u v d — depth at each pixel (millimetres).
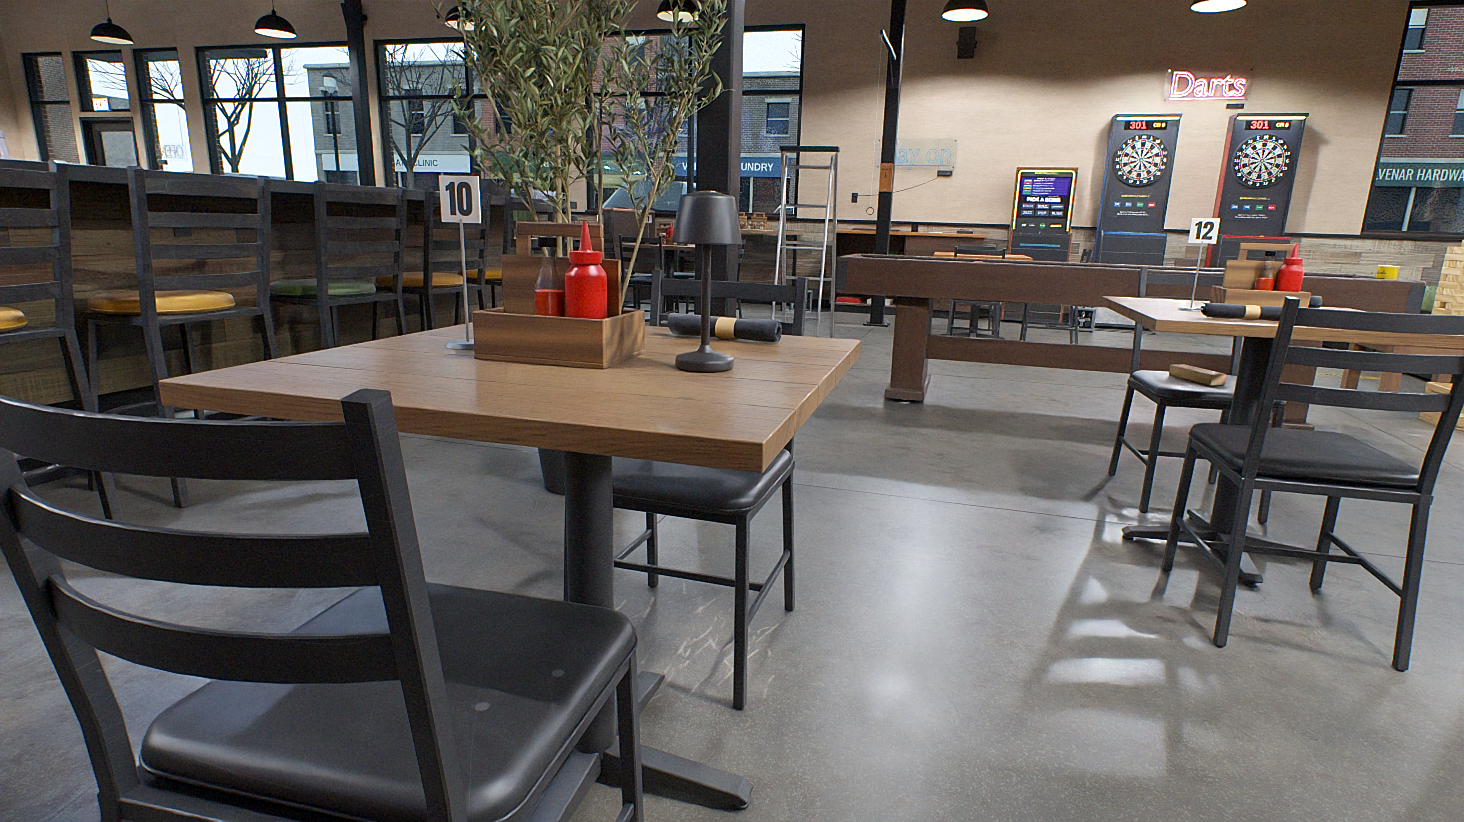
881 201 7587
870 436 3667
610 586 1284
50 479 2727
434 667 590
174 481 2504
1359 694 1694
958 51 8235
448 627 959
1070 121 8277
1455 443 3888
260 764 723
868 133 8867
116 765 722
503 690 836
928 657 1786
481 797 692
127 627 592
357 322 3854
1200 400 2634
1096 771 1424
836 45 8754
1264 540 2408
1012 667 1756
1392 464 1810
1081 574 2249
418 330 4285
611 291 1144
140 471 517
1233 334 1982
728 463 770
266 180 2682
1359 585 2235
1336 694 1691
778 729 1513
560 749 791
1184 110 7969
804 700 1609
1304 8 7511
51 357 2581
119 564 558
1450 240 7572
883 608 2009
